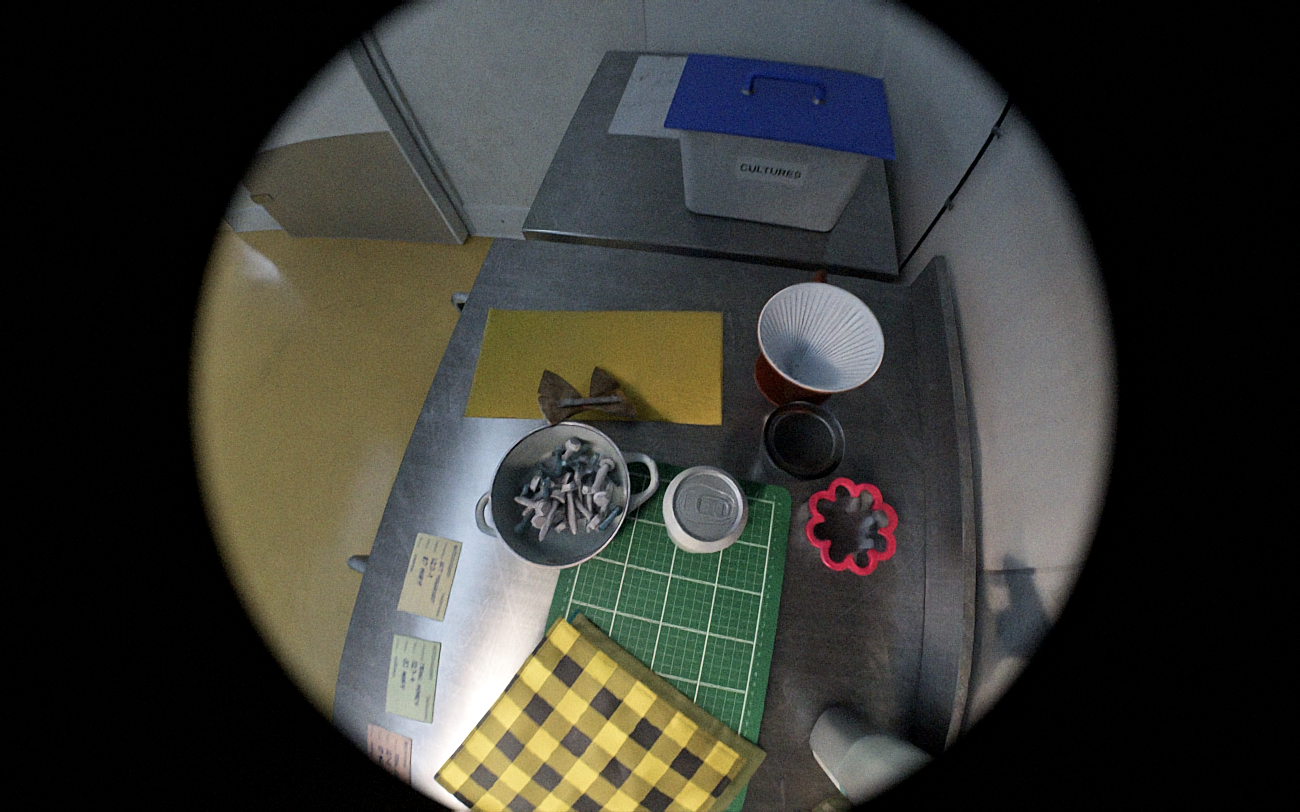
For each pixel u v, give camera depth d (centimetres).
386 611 42.7
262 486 141.2
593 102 81.8
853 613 40.8
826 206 59.2
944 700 32.4
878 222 65.3
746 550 43.7
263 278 184.7
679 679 39.1
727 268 58.8
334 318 170.5
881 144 47.9
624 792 34.6
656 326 55.1
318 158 137.9
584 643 40.5
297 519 135.8
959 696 31.0
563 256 61.1
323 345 165.1
